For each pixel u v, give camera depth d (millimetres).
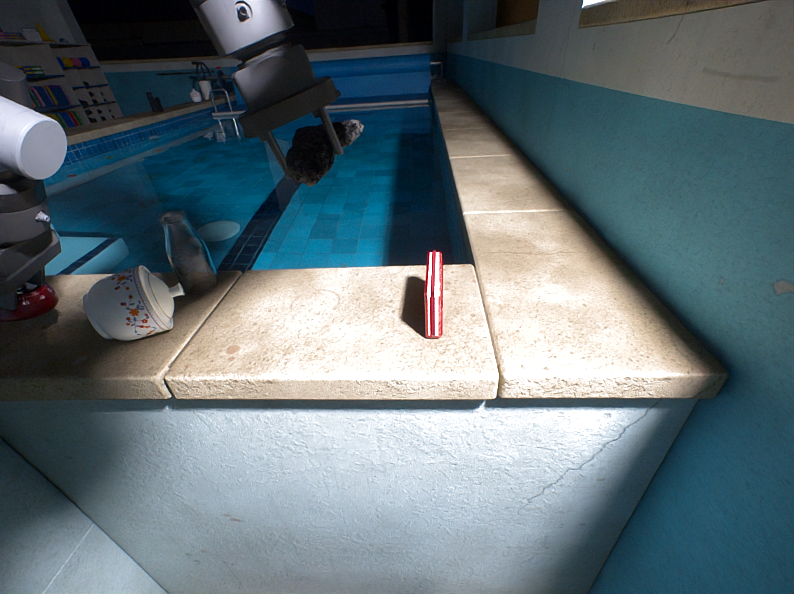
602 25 771
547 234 789
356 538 792
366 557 842
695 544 528
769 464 413
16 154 360
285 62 407
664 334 509
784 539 403
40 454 665
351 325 569
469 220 875
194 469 672
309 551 840
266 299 644
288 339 550
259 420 581
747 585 451
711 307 483
